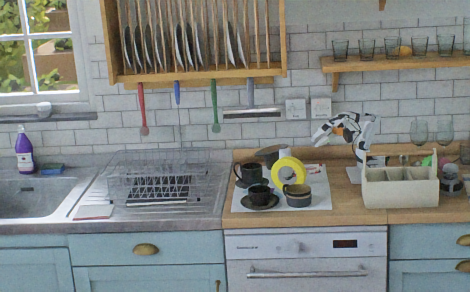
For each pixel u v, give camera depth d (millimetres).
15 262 2630
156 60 2870
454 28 2809
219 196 2677
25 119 3065
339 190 2656
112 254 2587
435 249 2480
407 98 2915
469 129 2937
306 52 2886
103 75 2985
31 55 3085
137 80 2768
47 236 2605
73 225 2532
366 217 2428
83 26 2994
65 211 2632
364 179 2482
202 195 2715
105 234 2562
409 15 2806
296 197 2496
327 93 2935
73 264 2613
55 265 2630
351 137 2557
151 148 3075
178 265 2581
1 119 3084
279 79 2931
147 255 2577
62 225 2535
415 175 2566
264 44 2889
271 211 2507
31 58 3086
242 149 3024
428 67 2648
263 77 2913
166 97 2995
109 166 3099
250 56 2845
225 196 2676
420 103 2918
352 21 2831
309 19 2841
